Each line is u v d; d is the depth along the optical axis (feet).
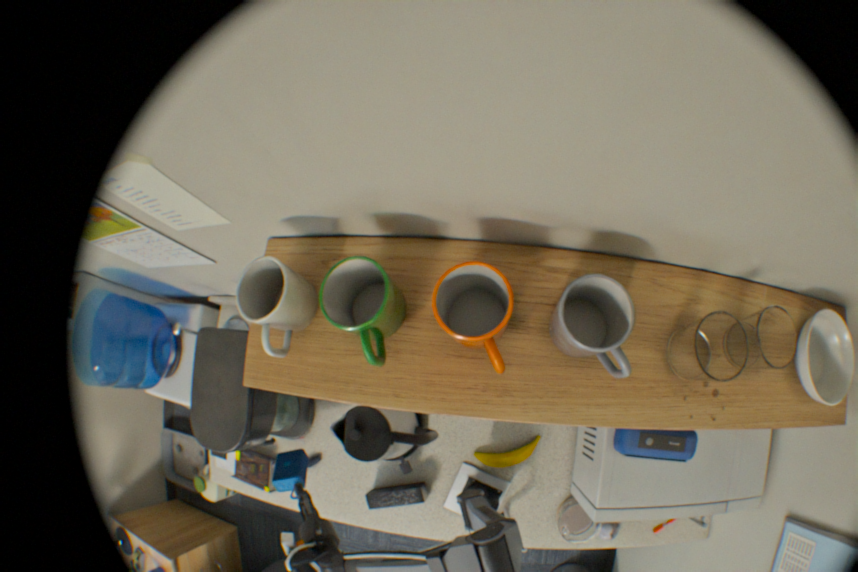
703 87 0.543
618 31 0.463
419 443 2.489
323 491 3.084
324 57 0.554
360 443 2.414
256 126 0.757
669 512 2.219
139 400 5.038
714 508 2.211
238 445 2.097
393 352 1.532
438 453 3.119
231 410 2.111
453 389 1.513
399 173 1.078
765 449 2.242
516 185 1.115
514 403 1.504
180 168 0.872
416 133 0.867
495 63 0.602
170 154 0.772
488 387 1.512
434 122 0.819
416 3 0.437
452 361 1.525
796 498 1.888
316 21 0.444
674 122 0.686
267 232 1.556
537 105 0.728
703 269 1.571
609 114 0.718
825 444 1.707
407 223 1.469
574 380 1.511
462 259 1.572
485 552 1.644
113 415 4.216
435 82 0.668
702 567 2.913
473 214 1.354
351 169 1.046
